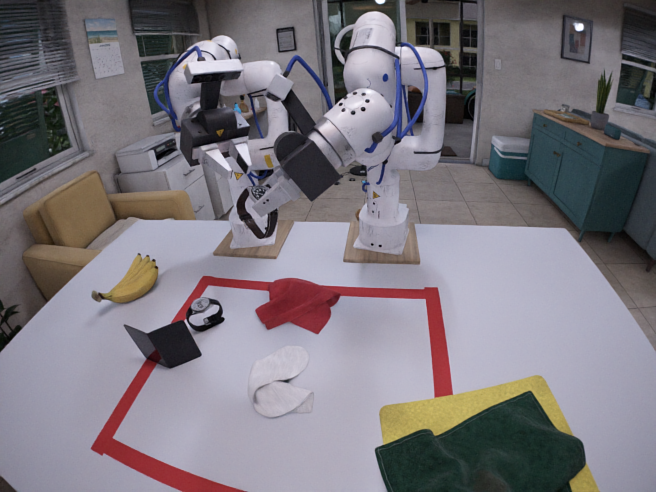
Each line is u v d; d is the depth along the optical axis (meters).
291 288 0.625
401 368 0.484
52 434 0.353
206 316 0.627
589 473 0.252
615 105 2.518
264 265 0.775
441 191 2.730
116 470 0.324
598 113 1.675
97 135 1.763
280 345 0.551
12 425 0.346
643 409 0.296
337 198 2.753
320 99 3.252
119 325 0.604
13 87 1.052
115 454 0.347
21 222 1.235
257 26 2.895
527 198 2.499
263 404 0.438
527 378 0.416
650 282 1.343
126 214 1.680
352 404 0.436
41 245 1.229
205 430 0.402
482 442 0.341
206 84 0.416
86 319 0.619
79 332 0.580
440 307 0.596
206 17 2.869
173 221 1.044
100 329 0.591
